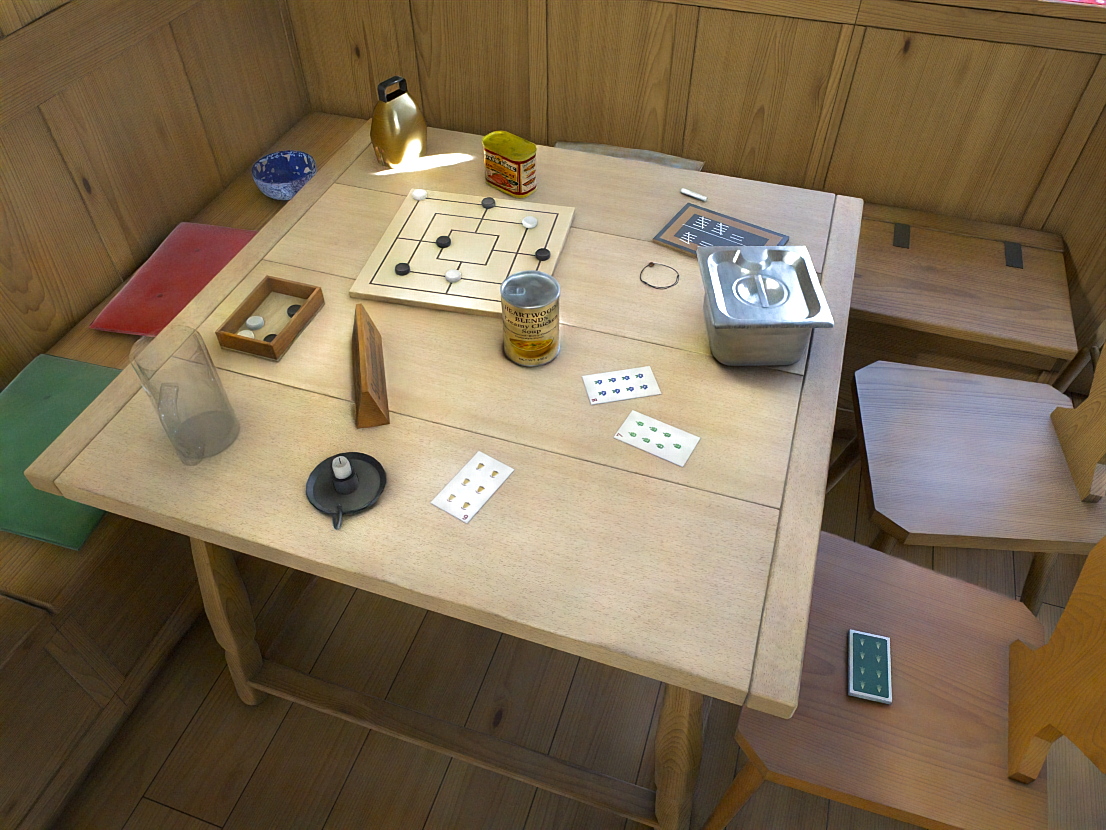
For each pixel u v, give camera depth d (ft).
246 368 3.874
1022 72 5.579
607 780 4.636
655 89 6.489
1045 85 5.589
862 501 6.392
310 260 4.442
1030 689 3.620
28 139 4.986
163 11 5.732
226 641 4.703
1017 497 4.544
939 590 4.151
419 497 3.349
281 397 3.741
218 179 6.711
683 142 6.727
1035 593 4.878
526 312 3.626
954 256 6.043
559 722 5.227
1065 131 5.736
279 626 5.306
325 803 4.905
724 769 5.022
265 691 5.065
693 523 3.251
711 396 3.726
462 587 3.062
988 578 5.917
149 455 3.512
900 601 4.110
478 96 7.035
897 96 5.945
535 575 3.095
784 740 3.644
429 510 3.304
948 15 5.464
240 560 6.069
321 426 3.618
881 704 3.752
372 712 4.913
